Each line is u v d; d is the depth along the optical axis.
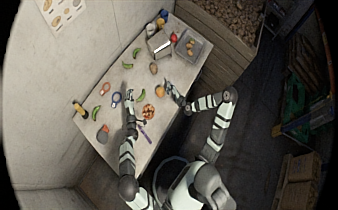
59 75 0.646
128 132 0.754
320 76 1.946
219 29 1.306
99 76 0.997
